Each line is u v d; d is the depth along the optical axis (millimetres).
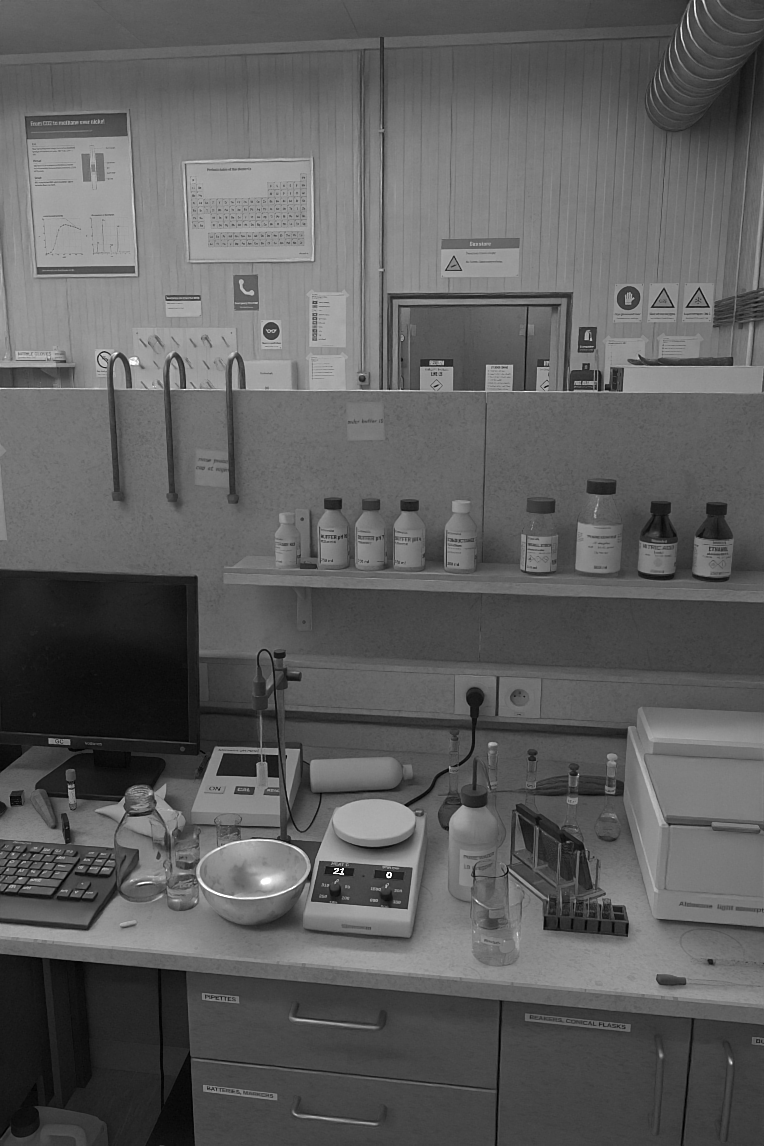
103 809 1687
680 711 1664
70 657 1786
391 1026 1326
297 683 1948
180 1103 1776
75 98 5107
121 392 1913
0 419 1962
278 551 1813
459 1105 1340
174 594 1739
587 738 1923
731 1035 1255
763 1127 1280
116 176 5166
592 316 4991
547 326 7107
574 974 1268
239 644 2002
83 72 5071
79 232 5264
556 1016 1286
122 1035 2252
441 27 4655
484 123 4851
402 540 1776
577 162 4832
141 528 1974
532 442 1821
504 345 7182
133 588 1749
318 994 1331
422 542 1786
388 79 4867
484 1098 1331
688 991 1234
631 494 1817
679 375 3646
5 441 1972
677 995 1226
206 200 5128
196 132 5060
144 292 5295
